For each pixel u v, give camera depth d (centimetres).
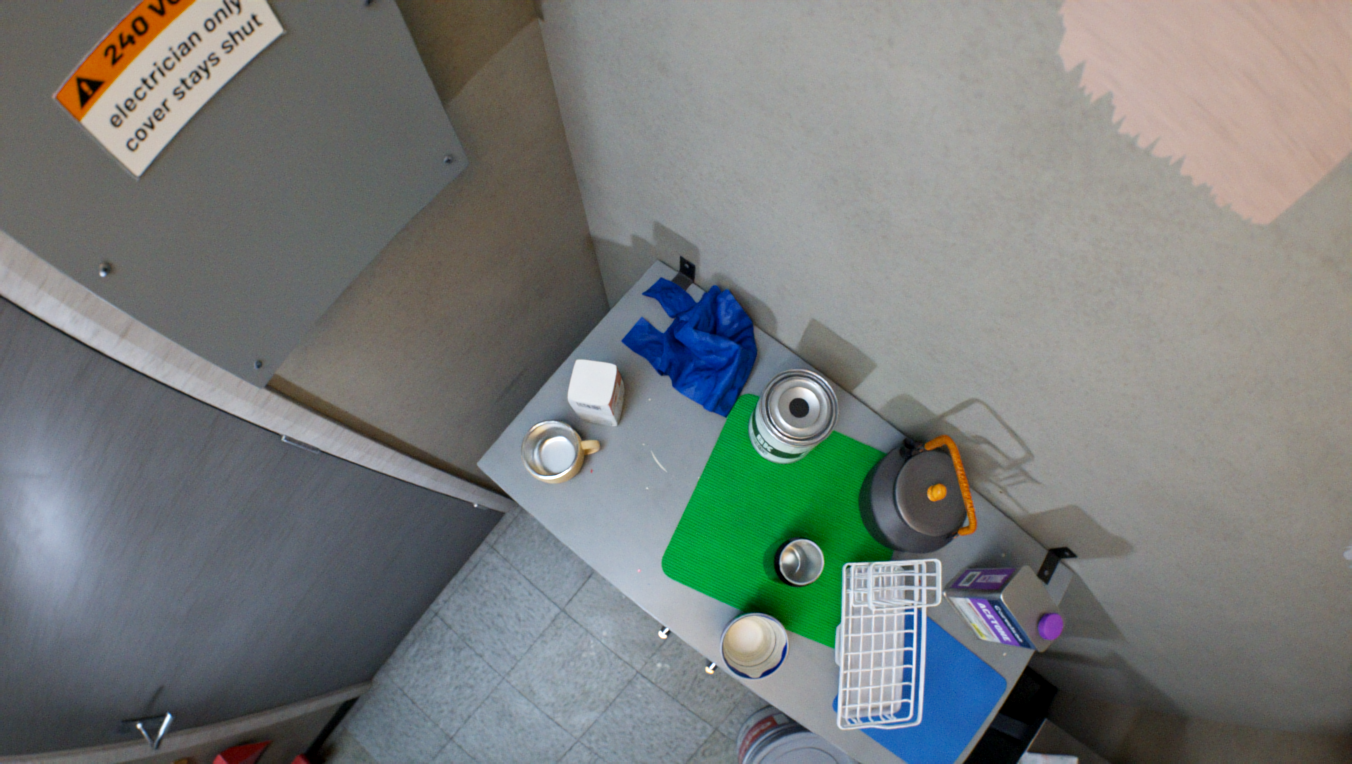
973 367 56.8
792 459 76.9
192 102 23.6
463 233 72.7
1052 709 128.3
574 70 61.2
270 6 24.0
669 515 78.2
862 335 68.8
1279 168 15.8
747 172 57.8
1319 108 10.8
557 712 147.2
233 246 34.1
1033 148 31.2
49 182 16.5
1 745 20.4
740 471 79.6
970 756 116.3
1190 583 49.1
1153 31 17.6
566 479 76.4
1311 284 17.7
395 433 88.1
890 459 71.3
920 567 74.5
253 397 53.3
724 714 146.3
